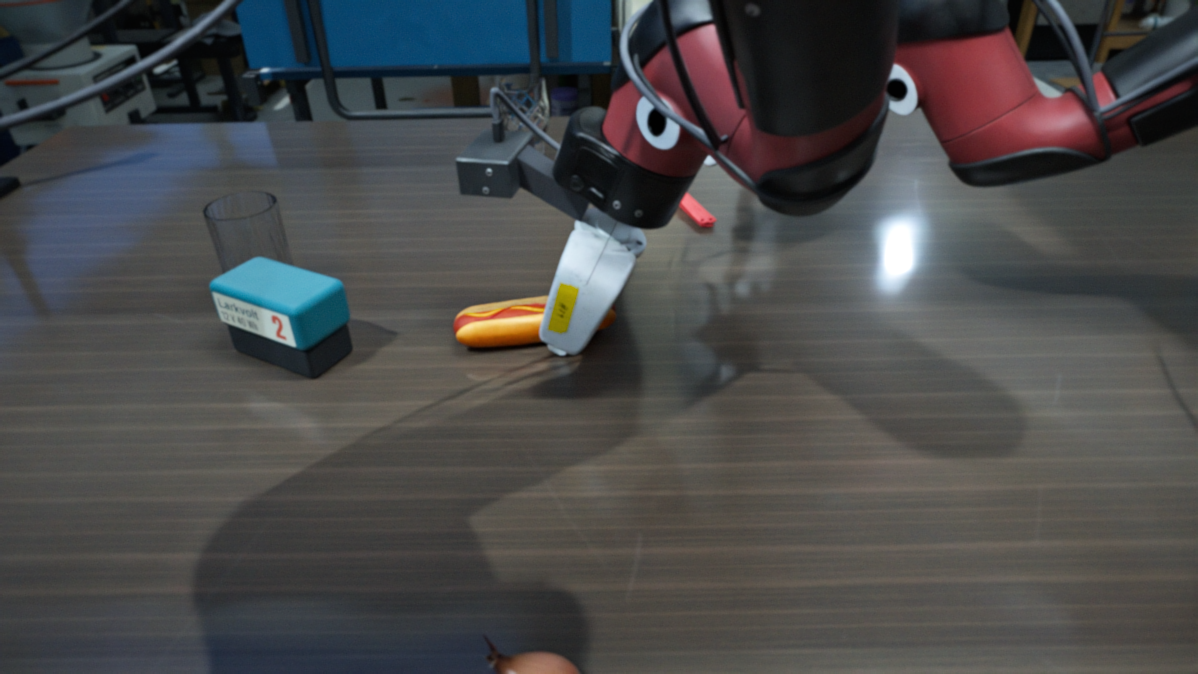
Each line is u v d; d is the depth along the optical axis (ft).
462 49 5.365
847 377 2.196
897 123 3.944
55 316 2.548
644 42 1.765
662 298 2.571
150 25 13.753
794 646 1.494
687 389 2.164
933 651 1.480
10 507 1.838
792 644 1.498
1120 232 2.903
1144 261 2.717
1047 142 2.074
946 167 3.454
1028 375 2.188
